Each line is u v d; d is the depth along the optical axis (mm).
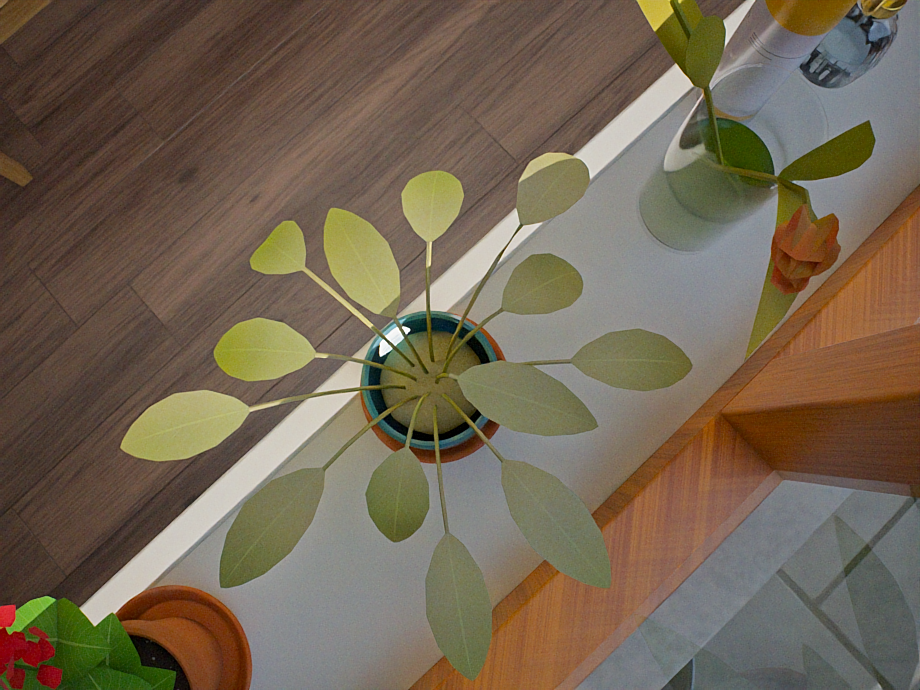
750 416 464
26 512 1406
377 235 434
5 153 1511
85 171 1504
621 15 1548
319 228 1484
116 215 1490
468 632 418
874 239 569
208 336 1454
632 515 505
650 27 1544
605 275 590
